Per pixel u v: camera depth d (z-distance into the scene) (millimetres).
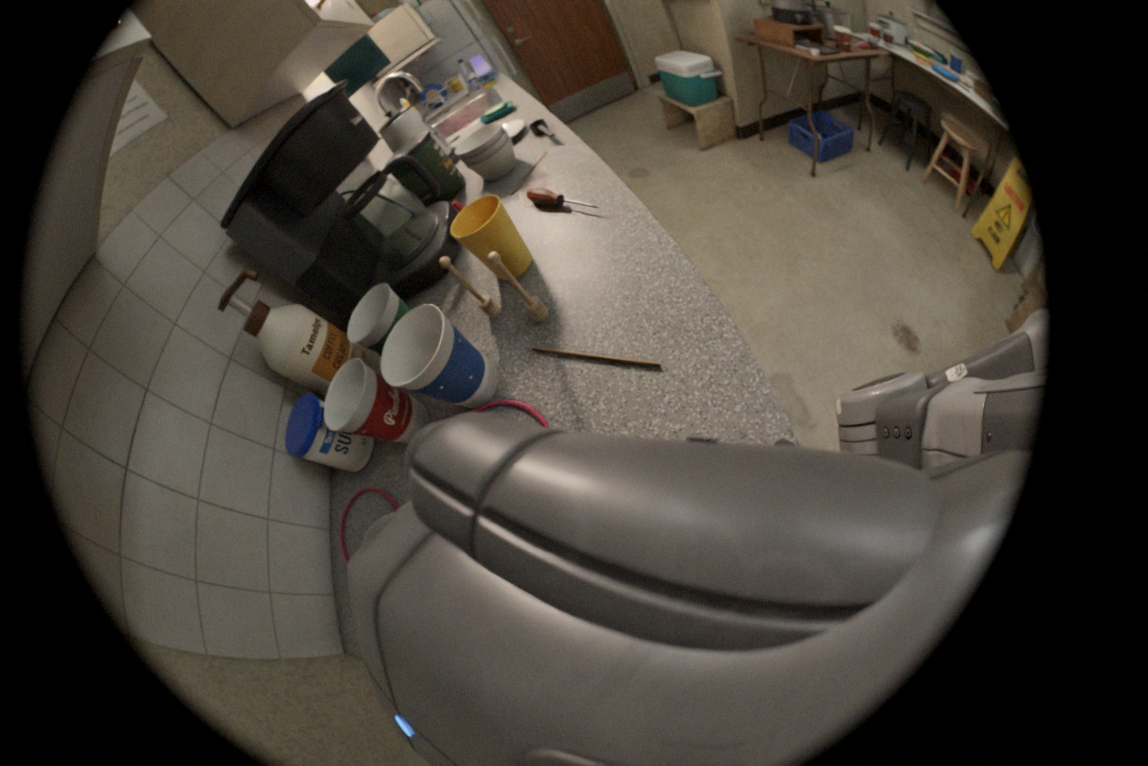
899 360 626
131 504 90
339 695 156
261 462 302
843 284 887
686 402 242
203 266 301
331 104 289
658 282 314
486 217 402
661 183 1667
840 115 1202
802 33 691
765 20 718
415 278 487
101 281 114
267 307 320
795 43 699
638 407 261
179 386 221
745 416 211
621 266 347
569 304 355
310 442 303
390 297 343
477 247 361
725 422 217
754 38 870
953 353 439
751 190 1336
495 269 402
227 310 333
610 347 304
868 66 582
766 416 201
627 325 307
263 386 359
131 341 159
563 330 341
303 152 289
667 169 1706
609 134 2222
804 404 811
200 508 182
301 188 323
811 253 1024
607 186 433
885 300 741
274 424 351
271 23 246
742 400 218
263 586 198
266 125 478
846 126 995
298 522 307
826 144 1124
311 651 183
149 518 106
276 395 376
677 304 291
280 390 387
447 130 1362
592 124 2445
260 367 365
